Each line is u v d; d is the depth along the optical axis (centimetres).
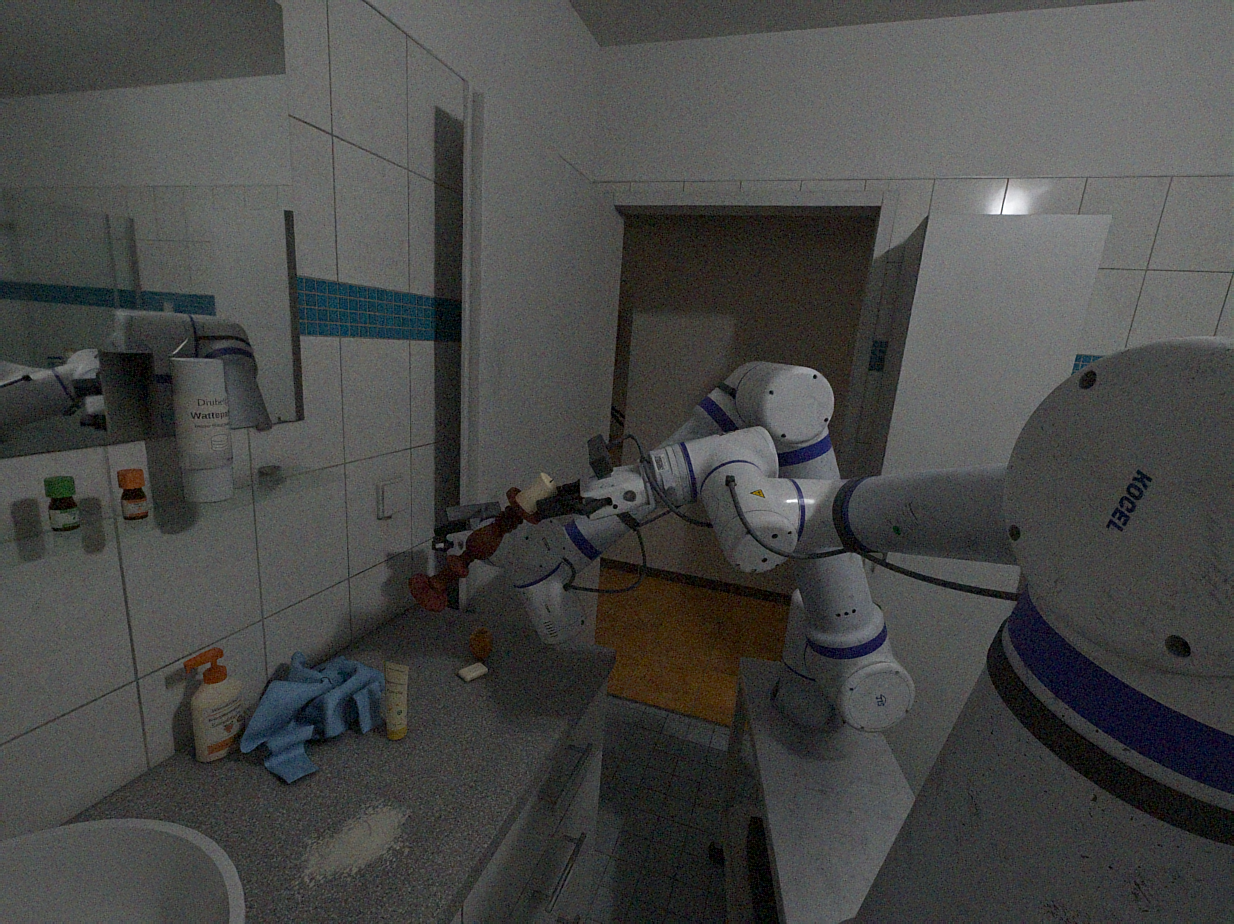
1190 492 20.4
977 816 30.9
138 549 78.8
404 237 119.5
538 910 105.2
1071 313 139.7
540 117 165.7
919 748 172.5
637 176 201.9
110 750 79.0
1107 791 25.1
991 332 145.8
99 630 75.6
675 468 84.9
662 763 209.8
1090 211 163.3
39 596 68.9
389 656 117.5
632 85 196.5
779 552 70.0
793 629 131.8
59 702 72.5
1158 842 24.6
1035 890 28.5
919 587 163.5
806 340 317.0
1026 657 28.5
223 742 87.0
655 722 232.2
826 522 75.9
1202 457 20.1
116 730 79.4
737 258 320.2
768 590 351.7
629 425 360.2
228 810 78.3
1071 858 27.0
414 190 120.3
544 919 109.4
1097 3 154.0
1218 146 152.2
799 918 85.6
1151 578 21.6
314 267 99.4
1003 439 149.6
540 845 101.1
